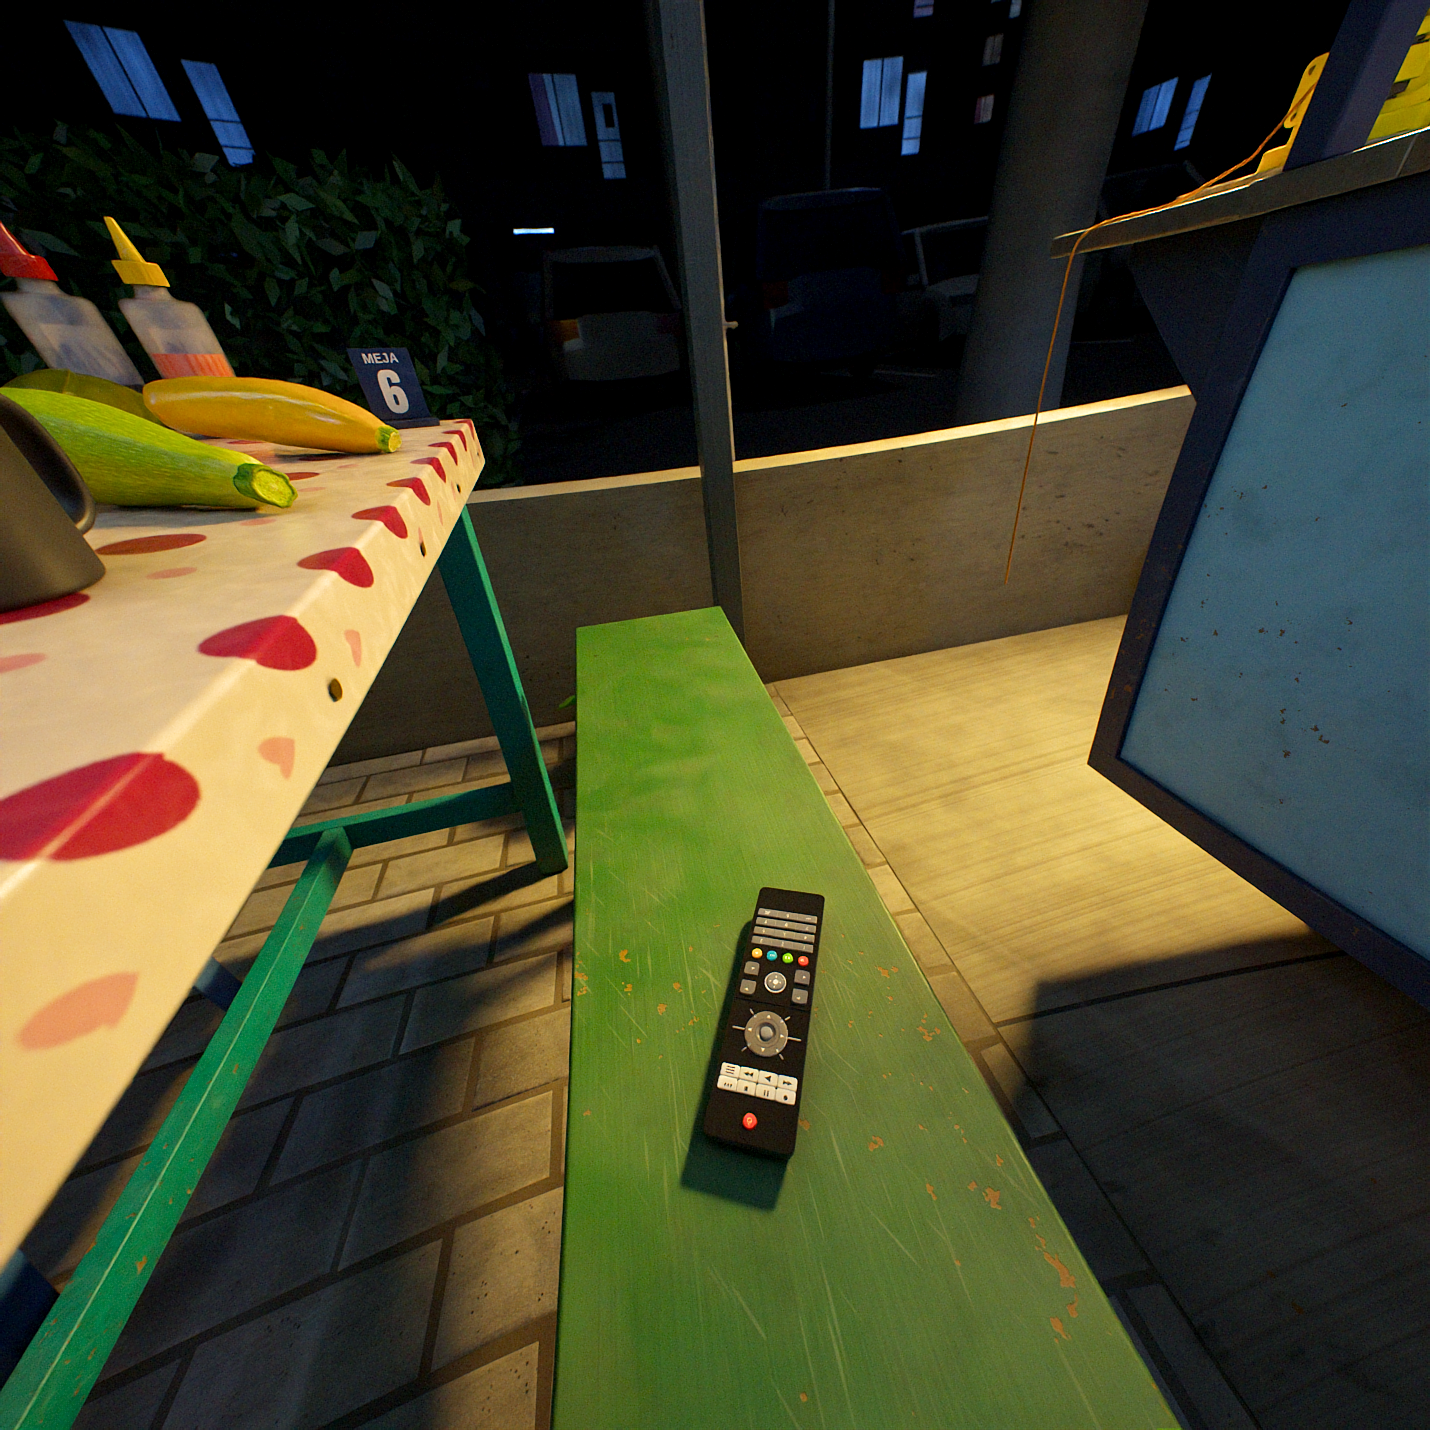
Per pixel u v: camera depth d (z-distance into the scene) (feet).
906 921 3.315
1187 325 2.605
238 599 0.932
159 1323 2.379
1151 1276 2.216
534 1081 2.798
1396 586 1.901
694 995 1.433
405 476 1.712
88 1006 0.505
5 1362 2.244
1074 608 5.996
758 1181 1.142
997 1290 1.025
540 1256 2.332
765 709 2.452
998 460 5.103
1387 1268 2.252
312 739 0.849
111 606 0.928
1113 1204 2.344
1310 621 2.094
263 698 0.766
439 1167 2.589
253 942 3.625
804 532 4.995
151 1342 2.347
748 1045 1.277
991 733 4.676
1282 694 2.206
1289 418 2.064
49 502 0.971
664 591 4.954
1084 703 4.926
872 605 5.466
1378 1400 2.049
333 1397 2.167
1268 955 3.090
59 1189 2.767
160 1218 2.094
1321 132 1.909
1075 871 3.531
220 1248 2.507
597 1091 1.285
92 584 1.001
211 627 0.844
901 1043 1.314
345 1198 2.559
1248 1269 2.230
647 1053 1.336
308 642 0.896
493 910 3.617
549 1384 2.110
